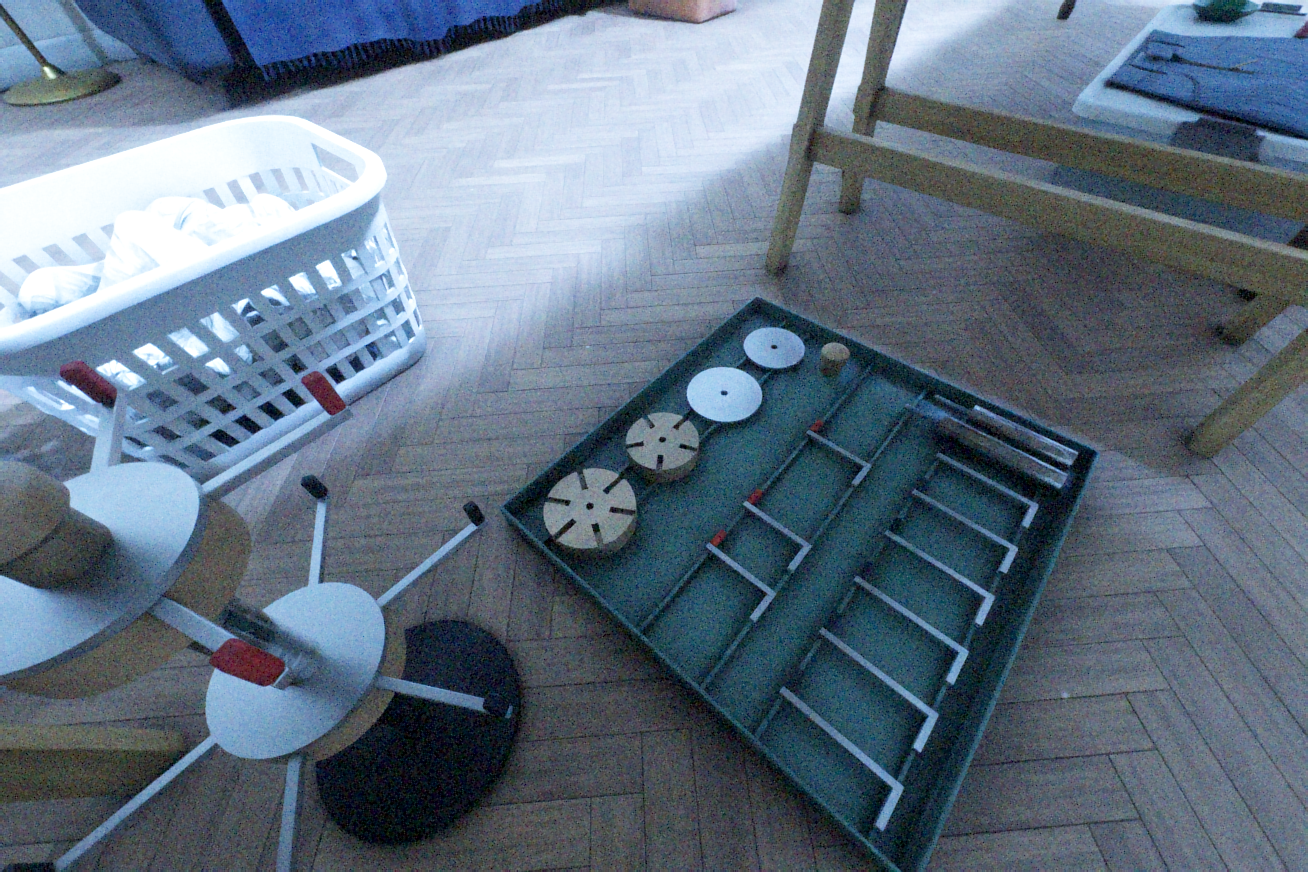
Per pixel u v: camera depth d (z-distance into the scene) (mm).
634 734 406
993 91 1269
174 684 442
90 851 237
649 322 735
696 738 403
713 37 1651
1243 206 577
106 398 228
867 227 881
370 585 494
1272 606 454
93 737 356
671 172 1040
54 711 431
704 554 490
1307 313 702
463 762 385
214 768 401
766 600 454
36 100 1424
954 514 502
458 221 940
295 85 1474
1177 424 587
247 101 1398
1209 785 374
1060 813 366
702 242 867
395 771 381
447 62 1569
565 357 693
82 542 169
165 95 1453
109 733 368
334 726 260
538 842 365
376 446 604
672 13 1784
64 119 1354
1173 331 688
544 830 370
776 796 378
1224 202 585
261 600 487
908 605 461
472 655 435
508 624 466
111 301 402
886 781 367
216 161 636
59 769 338
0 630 159
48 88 1444
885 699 413
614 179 1028
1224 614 451
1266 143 695
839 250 839
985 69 1373
